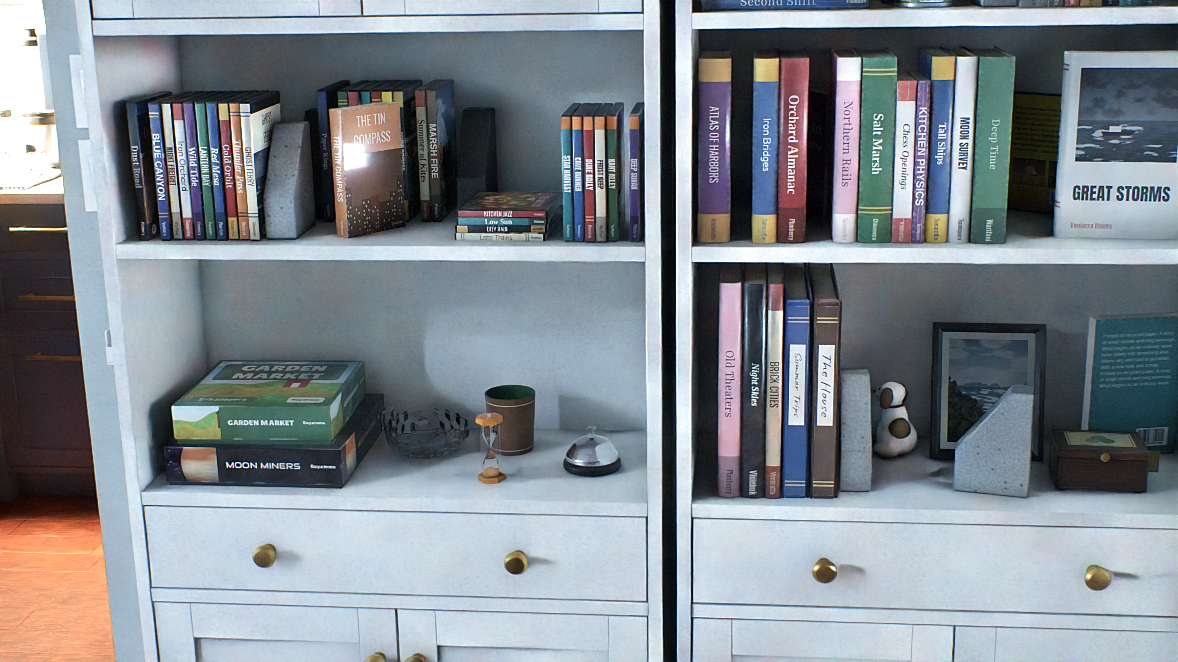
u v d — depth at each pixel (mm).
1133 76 1886
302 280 2329
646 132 1909
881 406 2184
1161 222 1927
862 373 2101
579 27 1884
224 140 2001
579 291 2287
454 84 2222
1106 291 2203
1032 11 1822
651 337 1980
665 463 2125
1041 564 2010
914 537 2019
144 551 2144
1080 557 2002
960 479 2056
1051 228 2016
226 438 2126
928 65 1917
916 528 2015
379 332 2338
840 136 1917
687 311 1966
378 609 2132
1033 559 2009
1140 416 2173
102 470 2483
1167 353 2151
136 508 2127
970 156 1906
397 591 2121
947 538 2014
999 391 2172
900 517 2012
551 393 2335
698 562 2061
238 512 2114
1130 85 1890
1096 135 1914
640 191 1977
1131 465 2033
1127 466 2034
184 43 2248
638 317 2288
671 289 2255
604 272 2275
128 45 2064
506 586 2101
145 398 2135
